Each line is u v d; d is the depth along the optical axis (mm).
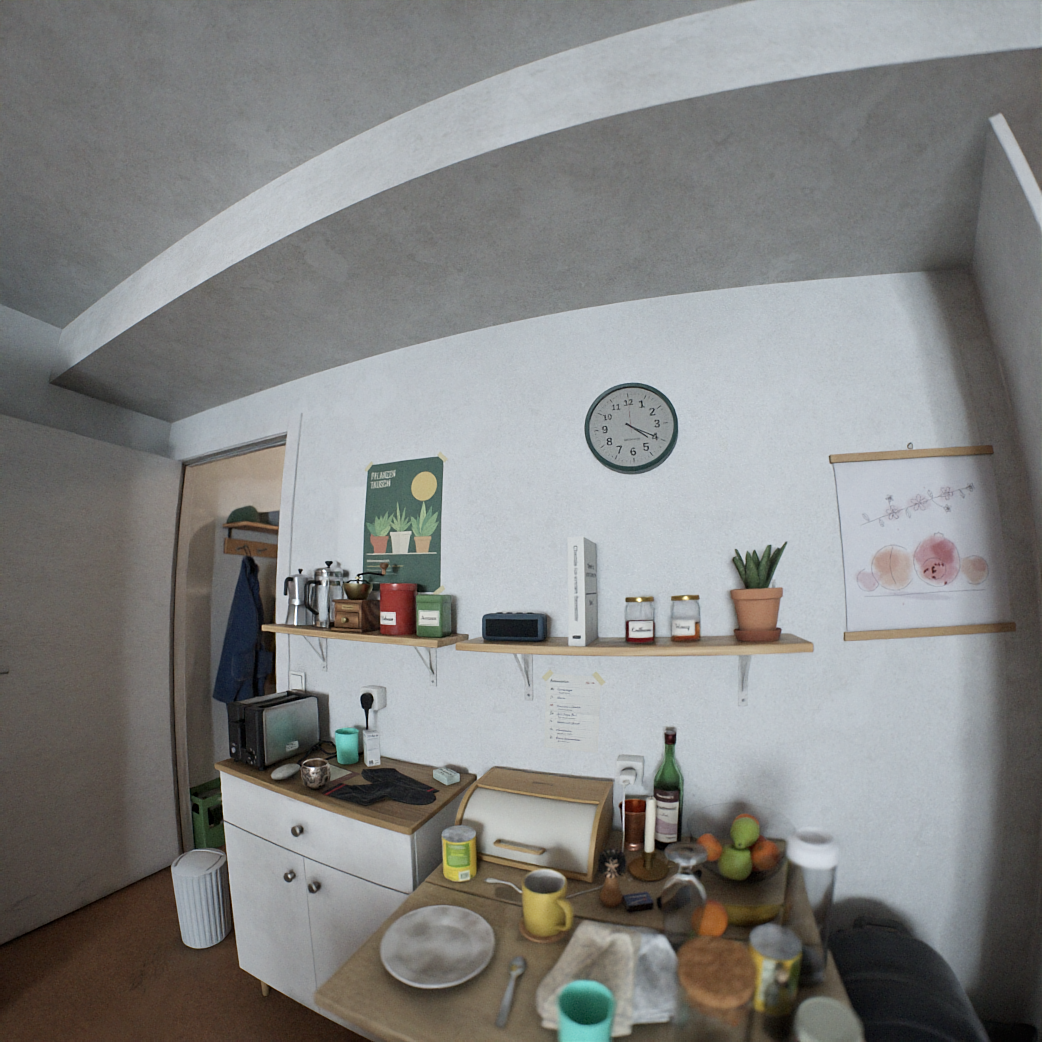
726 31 596
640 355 1206
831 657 942
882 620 903
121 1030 817
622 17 641
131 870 1433
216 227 1063
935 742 822
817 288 1049
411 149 812
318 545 1514
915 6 479
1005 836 724
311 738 1290
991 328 857
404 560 1378
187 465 1966
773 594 882
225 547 2304
